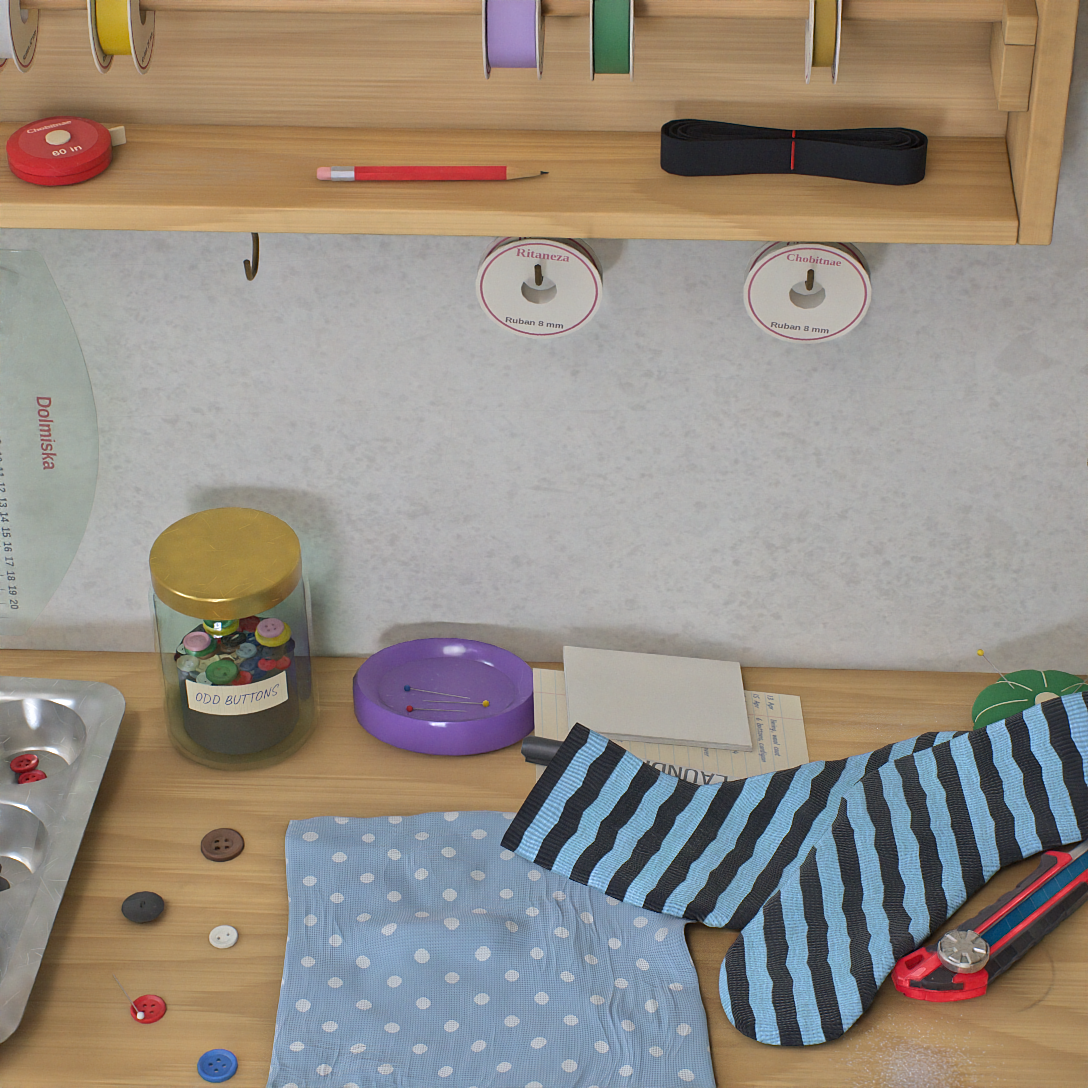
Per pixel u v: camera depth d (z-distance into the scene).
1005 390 1.434
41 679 1.508
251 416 1.469
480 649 1.530
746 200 1.289
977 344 1.417
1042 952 1.379
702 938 1.389
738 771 1.474
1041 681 1.491
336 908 1.397
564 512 1.498
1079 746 1.435
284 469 1.489
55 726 1.499
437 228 1.290
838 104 1.327
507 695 1.508
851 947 1.367
